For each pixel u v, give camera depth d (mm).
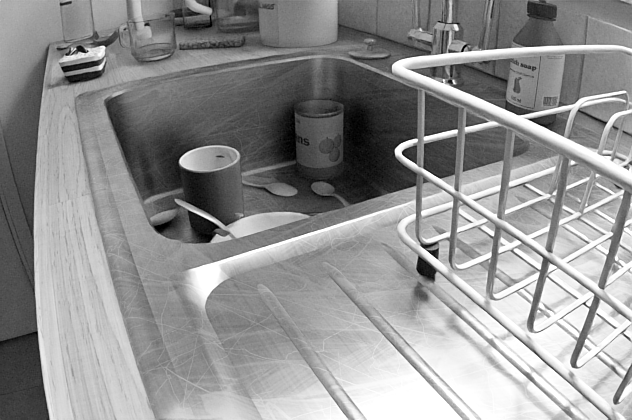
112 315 271
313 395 230
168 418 207
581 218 319
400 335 261
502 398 222
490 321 270
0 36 1032
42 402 1226
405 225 310
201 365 238
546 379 228
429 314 277
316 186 755
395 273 310
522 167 424
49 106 626
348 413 218
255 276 310
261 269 316
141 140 696
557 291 288
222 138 759
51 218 365
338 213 360
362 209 365
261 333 267
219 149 663
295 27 817
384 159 728
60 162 457
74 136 516
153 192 737
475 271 309
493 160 537
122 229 345
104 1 1148
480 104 204
